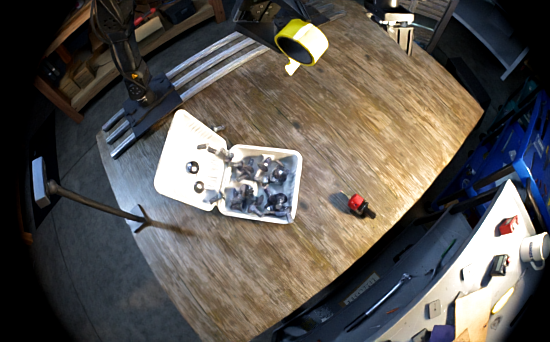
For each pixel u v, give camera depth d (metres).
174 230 0.595
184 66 0.746
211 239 0.588
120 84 1.667
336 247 0.580
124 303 1.152
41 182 0.244
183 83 0.728
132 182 0.636
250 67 0.749
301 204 0.613
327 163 0.645
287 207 0.554
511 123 0.951
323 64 0.749
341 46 0.779
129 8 0.347
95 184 1.395
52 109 1.668
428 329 0.418
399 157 0.648
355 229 0.592
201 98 0.715
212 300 0.541
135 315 1.132
